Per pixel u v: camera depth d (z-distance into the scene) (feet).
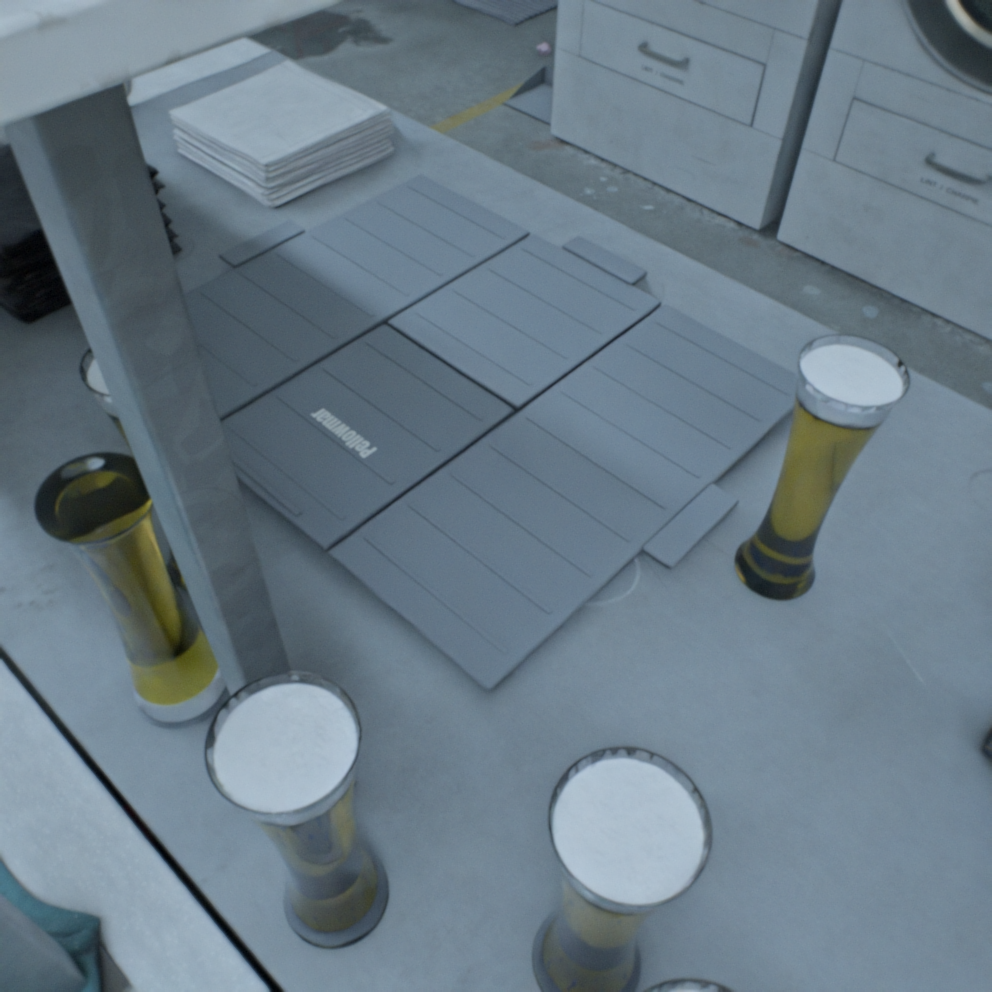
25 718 2.202
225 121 3.751
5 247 2.961
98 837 2.019
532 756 2.161
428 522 2.561
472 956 1.873
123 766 2.127
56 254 1.025
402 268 3.338
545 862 2.000
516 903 1.943
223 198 3.711
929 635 2.397
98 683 2.267
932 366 7.627
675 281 3.390
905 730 2.218
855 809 2.088
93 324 1.072
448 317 3.157
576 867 1.304
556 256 3.402
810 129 7.850
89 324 1.083
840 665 2.335
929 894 1.966
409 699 2.253
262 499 2.667
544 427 2.810
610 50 8.802
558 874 1.984
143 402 1.126
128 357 1.073
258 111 3.810
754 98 8.039
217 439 1.253
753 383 2.961
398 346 3.052
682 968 1.864
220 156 3.713
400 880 1.970
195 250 3.472
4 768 2.119
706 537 2.601
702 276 3.413
